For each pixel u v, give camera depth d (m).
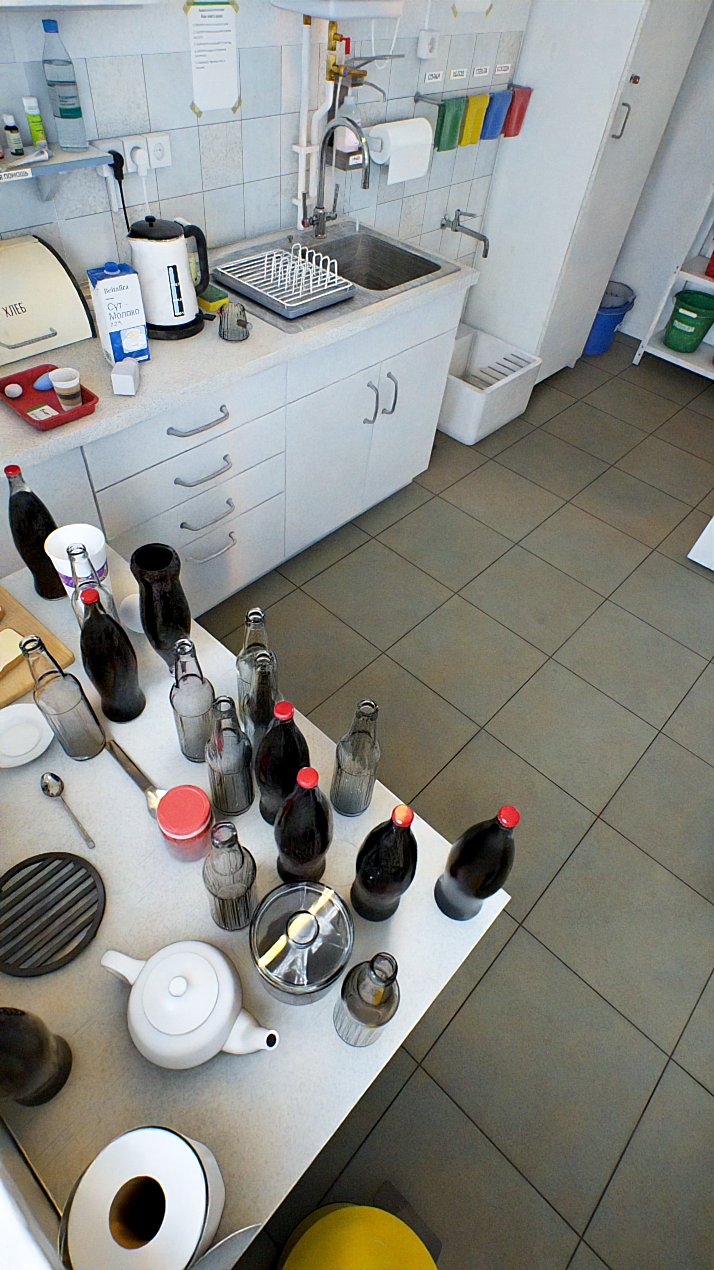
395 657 2.104
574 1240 1.222
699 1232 1.245
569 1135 1.325
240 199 1.955
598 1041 1.440
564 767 1.890
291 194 2.079
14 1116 0.686
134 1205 0.573
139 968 0.709
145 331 1.459
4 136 1.439
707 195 2.998
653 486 2.861
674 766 1.925
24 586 1.171
